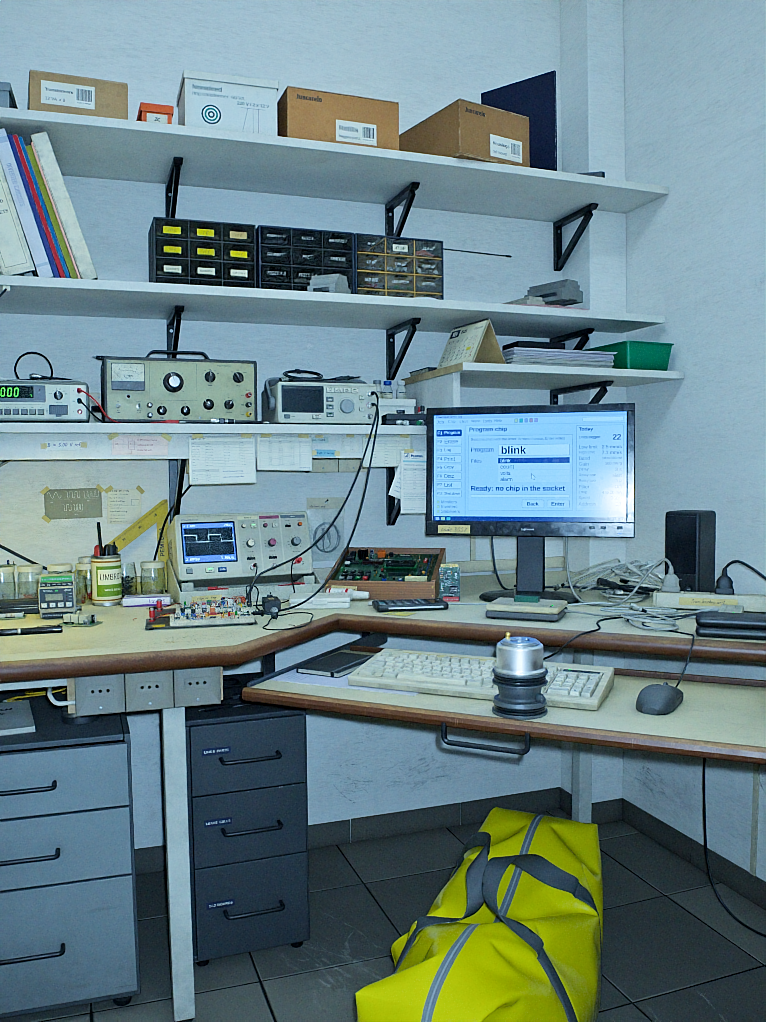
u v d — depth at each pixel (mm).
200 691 1550
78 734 1620
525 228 2528
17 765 1545
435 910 1508
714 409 2150
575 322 2285
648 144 2360
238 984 1742
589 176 2195
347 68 2324
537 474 1948
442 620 1755
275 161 2027
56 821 1572
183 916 1592
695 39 2159
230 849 1786
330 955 1850
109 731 1640
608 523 1904
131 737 2212
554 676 1524
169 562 2064
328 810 2403
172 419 1922
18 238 1770
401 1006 1179
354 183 2194
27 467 2099
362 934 1937
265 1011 1651
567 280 2370
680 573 1993
